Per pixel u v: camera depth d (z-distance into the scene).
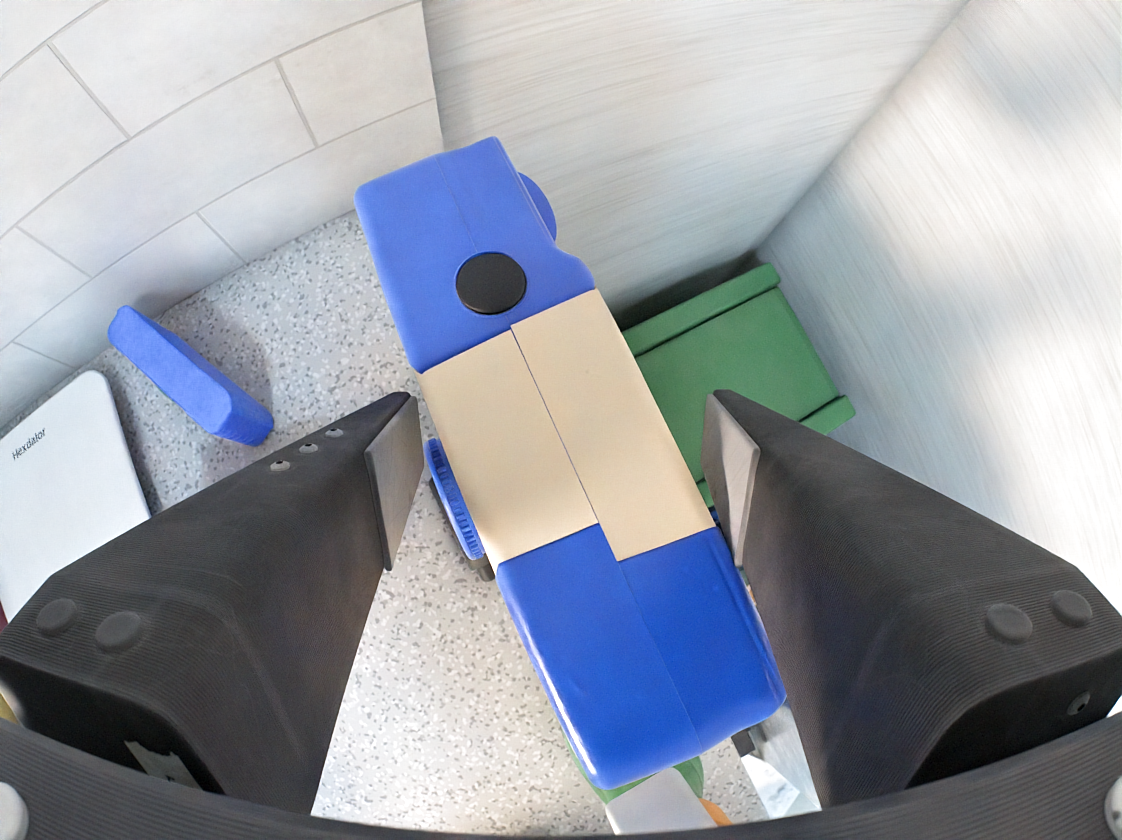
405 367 0.348
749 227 0.865
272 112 0.240
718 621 0.085
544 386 0.093
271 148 0.264
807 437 0.081
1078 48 0.307
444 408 0.091
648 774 0.080
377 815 0.305
